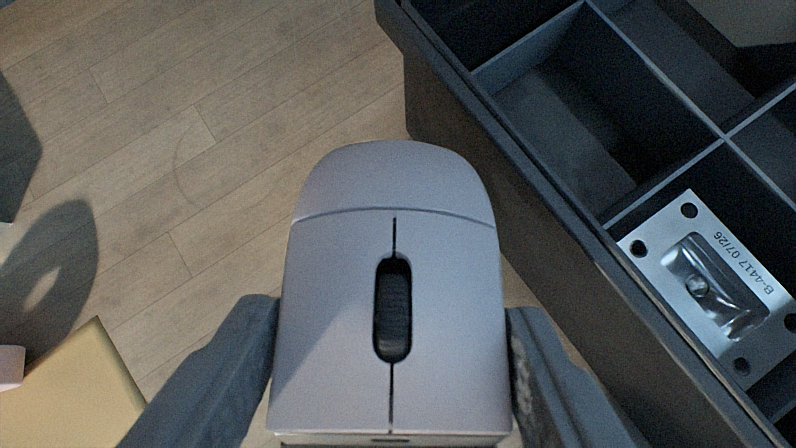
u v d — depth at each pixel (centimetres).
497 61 22.3
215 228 26.2
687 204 20.9
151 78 29.0
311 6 29.8
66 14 30.7
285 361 8.0
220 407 6.4
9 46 30.2
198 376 6.7
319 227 9.5
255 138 27.5
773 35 24.7
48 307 25.5
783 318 19.4
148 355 24.5
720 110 26.0
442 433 7.5
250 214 26.3
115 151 27.8
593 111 26.4
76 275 25.9
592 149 25.8
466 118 14.7
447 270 8.7
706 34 27.3
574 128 26.2
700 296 20.9
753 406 11.6
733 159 20.6
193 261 25.7
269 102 28.1
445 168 11.2
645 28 27.7
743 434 11.5
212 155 27.4
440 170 11.0
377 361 7.7
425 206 9.7
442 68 14.7
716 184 22.4
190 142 27.7
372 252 8.8
